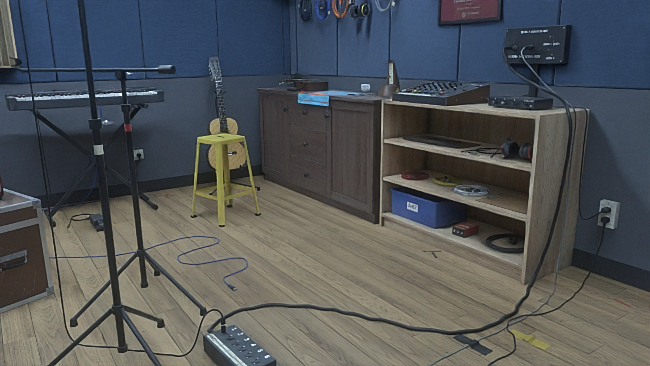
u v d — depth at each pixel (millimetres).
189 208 3645
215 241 2987
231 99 4354
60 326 2054
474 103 2717
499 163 2394
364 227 3199
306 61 4378
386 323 2047
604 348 1855
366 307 2180
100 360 1819
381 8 3427
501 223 2891
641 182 2251
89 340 1949
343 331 1991
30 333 2005
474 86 2784
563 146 2327
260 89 4219
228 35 4227
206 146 4311
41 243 2267
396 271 2540
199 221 3353
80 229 3221
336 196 3527
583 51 2380
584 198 2481
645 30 2149
